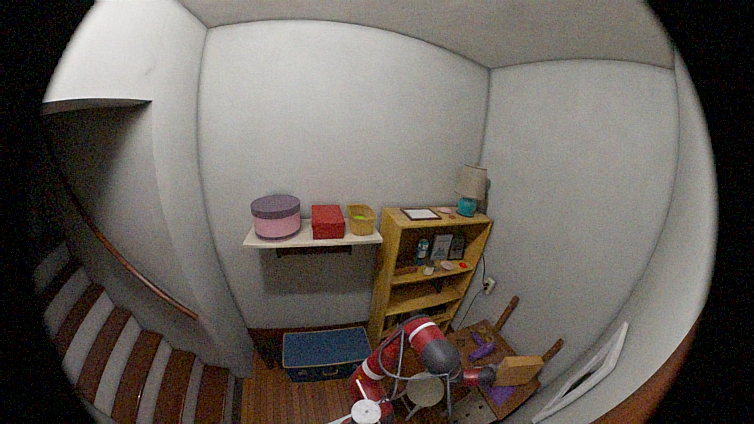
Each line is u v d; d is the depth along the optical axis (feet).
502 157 3.911
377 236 3.581
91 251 1.317
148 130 1.437
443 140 4.148
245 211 3.566
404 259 4.539
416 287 5.387
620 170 1.397
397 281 4.080
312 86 3.056
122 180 1.448
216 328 2.984
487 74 3.745
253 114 2.946
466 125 4.149
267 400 3.381
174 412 1.331
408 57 3.235
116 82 0.584
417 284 5.511
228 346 3.261
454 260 4.951
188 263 2.486
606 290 1.553
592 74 1.421
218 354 3.195
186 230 2.524
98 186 1.201
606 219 1.706
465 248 5.031
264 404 3.240
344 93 3.260
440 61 3.399
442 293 5.173
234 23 2.043
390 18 2.440
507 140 3.705
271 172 3.451
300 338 4.577
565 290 2.359
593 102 1.609
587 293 1.905
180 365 2.484
